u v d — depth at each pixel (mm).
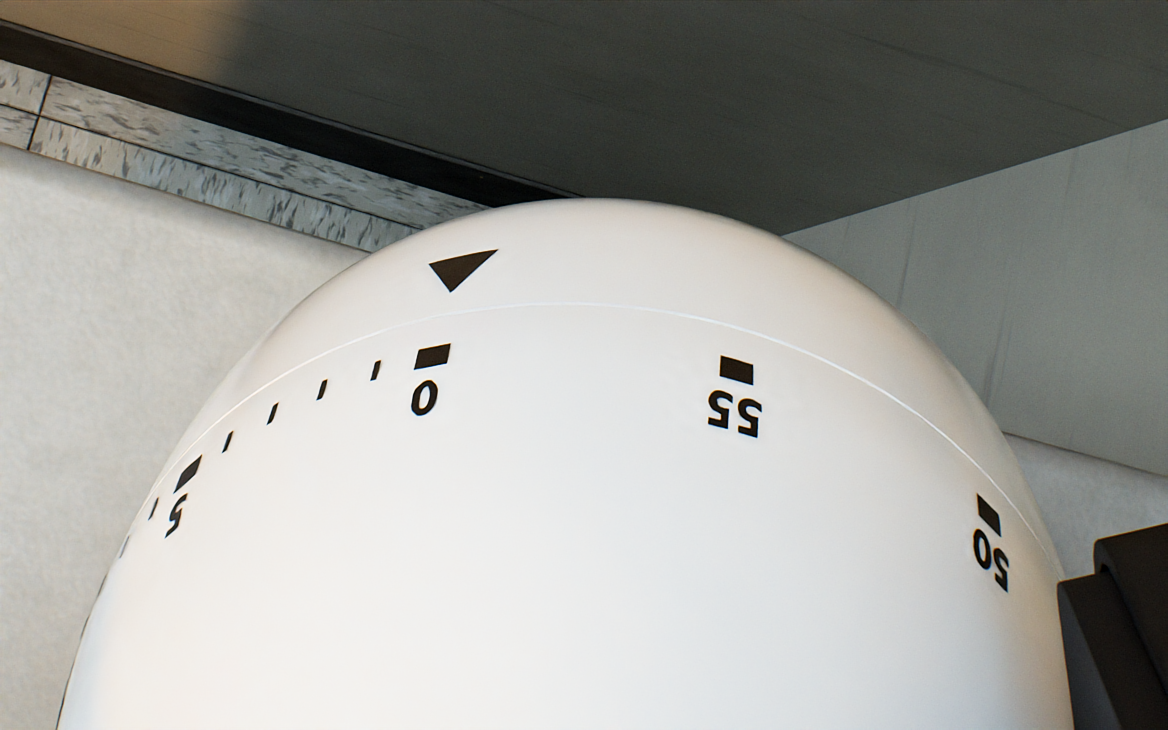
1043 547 94
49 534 193
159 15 893
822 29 658
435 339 91
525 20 743
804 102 754
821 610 75
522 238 101
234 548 82
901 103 721
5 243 198
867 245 897
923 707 74
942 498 86
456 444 82
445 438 83
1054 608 89
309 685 73
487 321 91
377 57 863
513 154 993
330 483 83
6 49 1052
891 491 84
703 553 76
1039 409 682
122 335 199
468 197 1125
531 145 960
